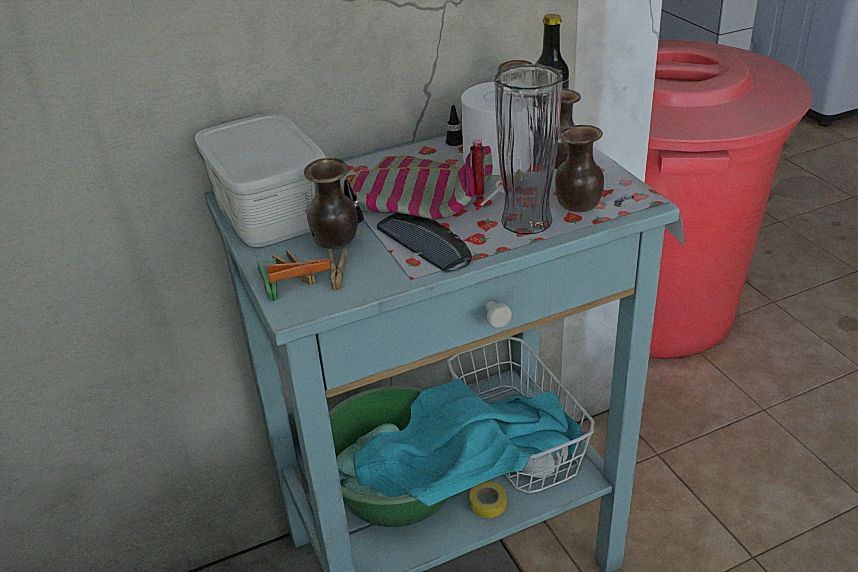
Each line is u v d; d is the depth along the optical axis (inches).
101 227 48.05
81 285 49.32
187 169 48.45
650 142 66.90
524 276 43.78
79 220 47.30
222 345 55.61
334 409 58.66
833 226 99.32
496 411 58.22
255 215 42.91
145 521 60.53
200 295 53.01
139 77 44.71
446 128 54.32
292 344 39.72
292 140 45.19
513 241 43.45
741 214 72.60
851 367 79.56
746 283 91.14
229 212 44.83
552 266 44.25
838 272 91.90
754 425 74.24
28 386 51.19
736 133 65.91
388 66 50.42
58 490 56.00
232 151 44.50
